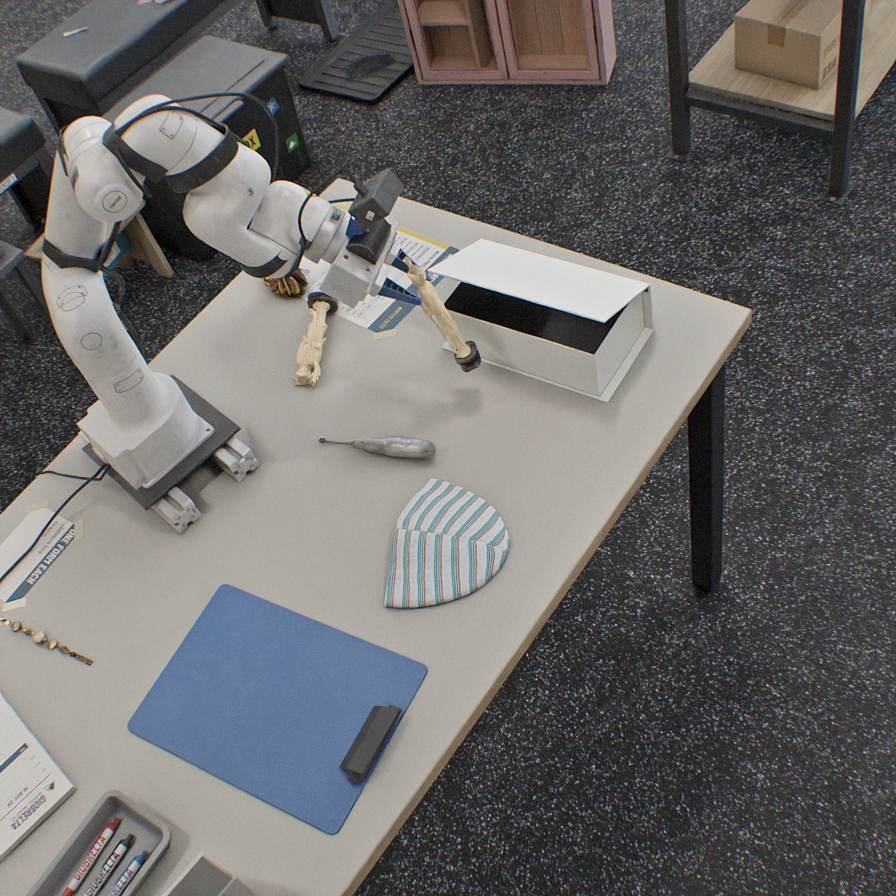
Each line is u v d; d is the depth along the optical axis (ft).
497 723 6.548
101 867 3.871
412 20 10.438
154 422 4.748
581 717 6.460
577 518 4.456
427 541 4.413
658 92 10.163
